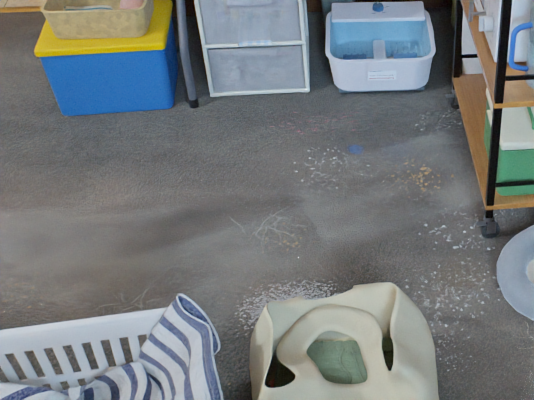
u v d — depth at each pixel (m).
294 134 2.535
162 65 2.498
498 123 1.988
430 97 2.721
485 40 2.168
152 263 2.099
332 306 1.789
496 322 2.003
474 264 2.148
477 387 1.856
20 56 2.795
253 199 2.301
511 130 2.112
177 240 2.165
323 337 1.765
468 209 2.310
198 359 1.549
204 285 2.051
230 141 2.494
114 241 2.152
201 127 2.540
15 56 2.793
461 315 2.015
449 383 1.861
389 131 2.569
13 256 2.095
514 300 1.992
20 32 2.911
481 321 2.003
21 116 2.541
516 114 2.166
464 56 2.575
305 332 1.746
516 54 2.054
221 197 2.301
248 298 2.025
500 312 2.028
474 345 1.946
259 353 1.679
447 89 2.761
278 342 1.744
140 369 1.669
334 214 2.269
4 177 2.323
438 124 2.608
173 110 2.601
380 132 2.563
